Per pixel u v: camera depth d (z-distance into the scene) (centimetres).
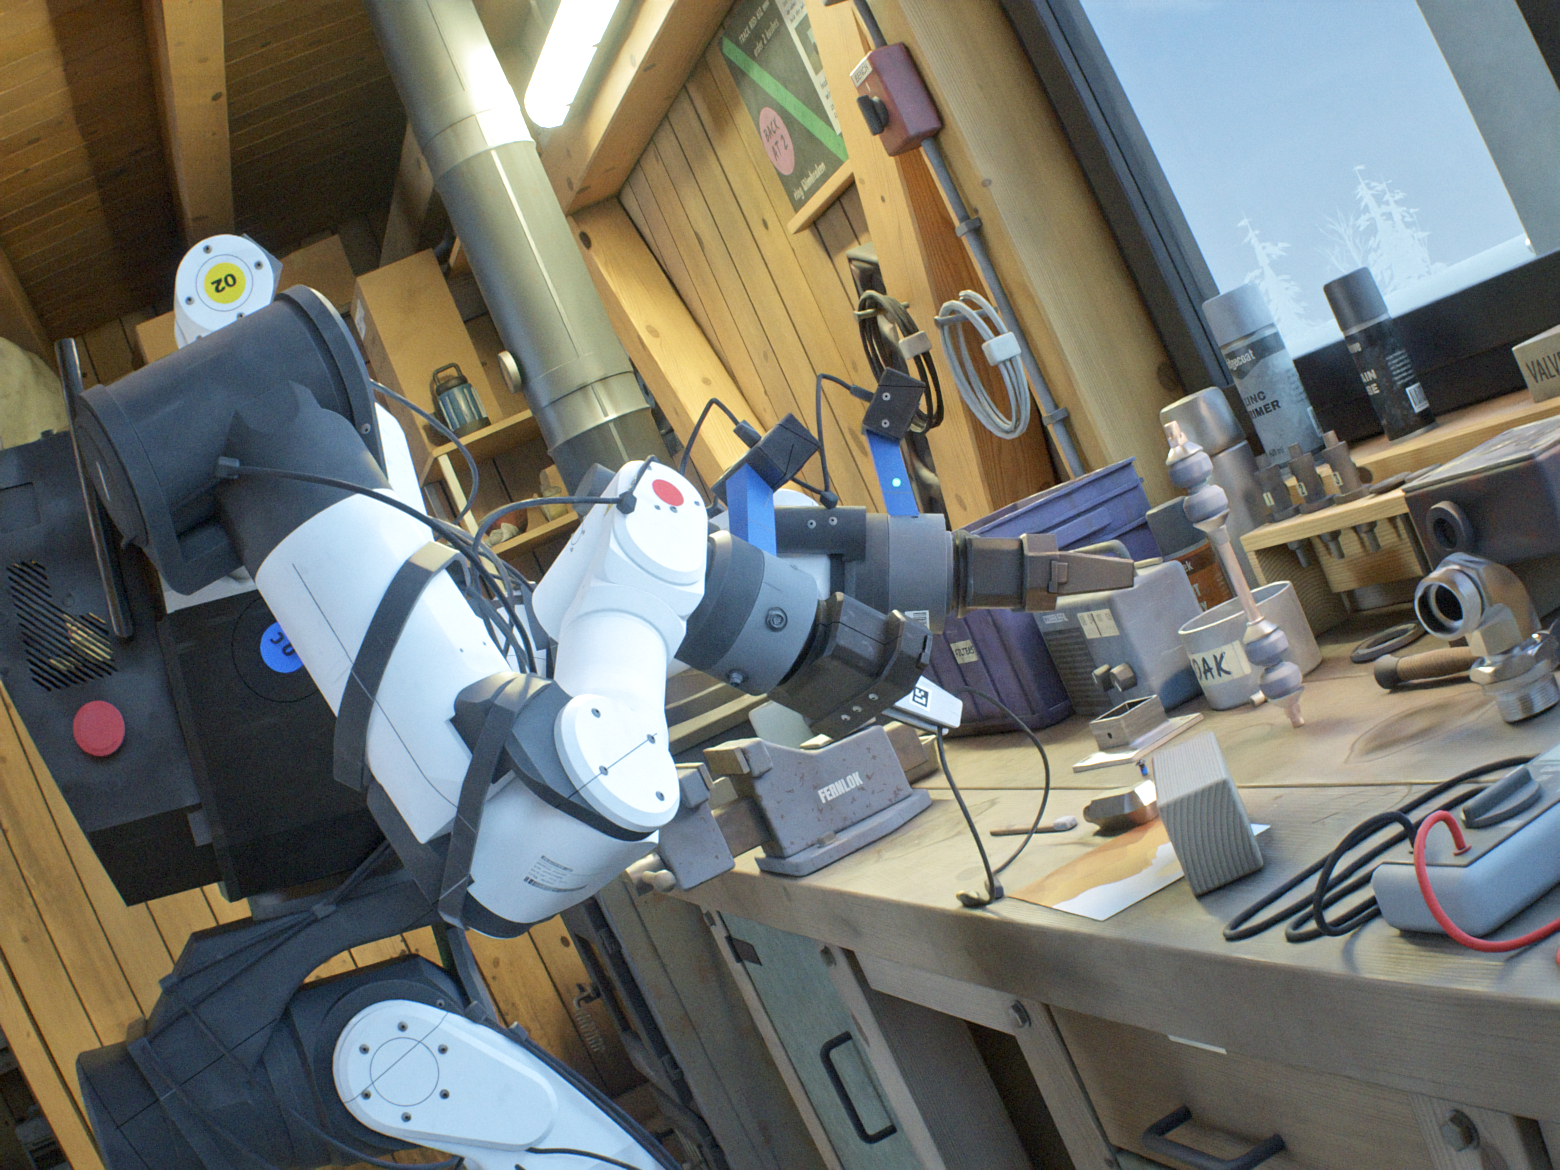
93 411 85.9
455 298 477.6
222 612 100.1
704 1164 275.2
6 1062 517.2
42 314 558.7
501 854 88.9
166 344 458.0
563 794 85.3
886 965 167.2
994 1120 178.9
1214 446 169.0
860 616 117.0
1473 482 121.8
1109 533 192.9
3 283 440.1
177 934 436.3
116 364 609.1
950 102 208.2
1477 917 73.3
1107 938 102.7
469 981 111.1
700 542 109.3
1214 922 95.6
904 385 130.3
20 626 97.7
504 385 479.4
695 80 316.2
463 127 286.9
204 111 401.3
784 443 121.3
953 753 200.6
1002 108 210.2
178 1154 100.4
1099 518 191.4
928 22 208.7
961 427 248.1
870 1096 194.0
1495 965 70.2
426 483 459.9
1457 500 124.3
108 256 538.8
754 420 360.7
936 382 238.4
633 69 301.1
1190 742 114.5
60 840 429.6
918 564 128.9
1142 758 149.6
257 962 103.5
